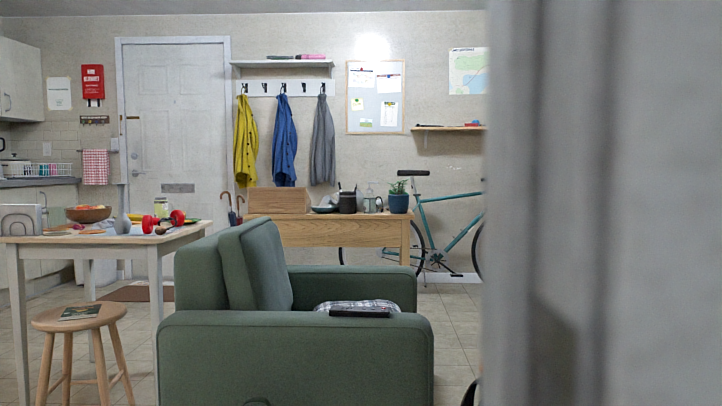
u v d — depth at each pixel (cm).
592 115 12.9
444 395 214.3
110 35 410.9
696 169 11.6
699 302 11.9
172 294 378.8
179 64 410.5
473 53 400.2
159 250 194.8
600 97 12.8
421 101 405.4
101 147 419.8
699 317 12.0
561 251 14.3
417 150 409.2
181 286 144.3
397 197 217.9
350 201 218.7
